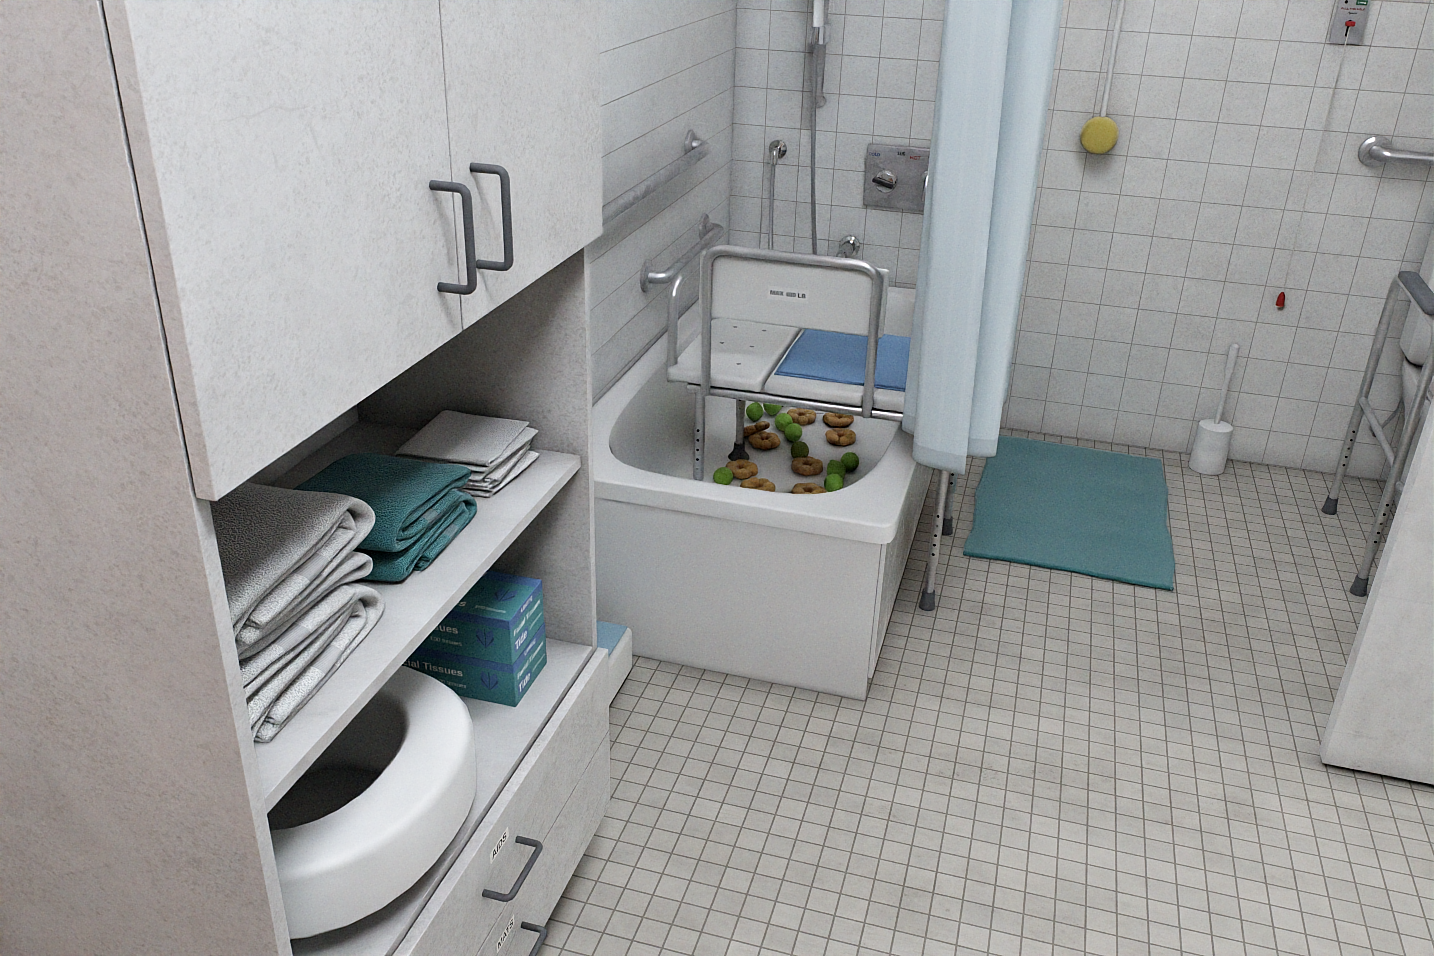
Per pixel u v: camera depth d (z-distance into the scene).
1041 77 1.933
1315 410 3.470
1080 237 3.448
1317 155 3.163
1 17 0.763
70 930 1.193
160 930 1.149
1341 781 2.307
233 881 1.083
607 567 2.527
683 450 3.181
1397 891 2.057
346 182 0.993
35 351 0.877
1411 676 2.208
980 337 2.147
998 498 3.307
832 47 3.410
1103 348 3.566
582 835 1.893
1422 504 2.070
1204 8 3.114
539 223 1.379
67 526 0.946
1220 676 2.604
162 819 1.074
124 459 0.898
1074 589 2.908
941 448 2.178
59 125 0.786
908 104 3.418
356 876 1.282
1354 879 2.079
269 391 0.935
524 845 1.644
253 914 1.096
